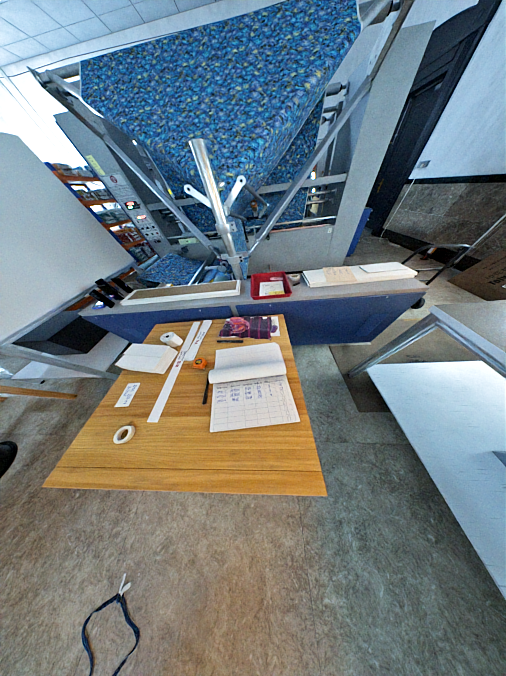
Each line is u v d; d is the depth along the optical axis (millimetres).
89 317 964
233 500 743
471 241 1853
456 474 595
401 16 798
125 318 970
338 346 1331
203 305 870
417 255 2461
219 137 761
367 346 1297
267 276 1011
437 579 547
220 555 634
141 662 503
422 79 2163
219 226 747
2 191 778
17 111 3226
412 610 514
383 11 810
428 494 688
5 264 761
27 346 1216
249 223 2058
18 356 781
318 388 1090
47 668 513
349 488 728
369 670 459
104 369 1197
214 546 652
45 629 562
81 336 1329
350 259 2646
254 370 560
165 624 544
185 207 1836
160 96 820
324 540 632
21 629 567
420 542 604
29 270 836
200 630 529
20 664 522
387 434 859
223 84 780
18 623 577
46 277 897
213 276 1324
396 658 466
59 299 941
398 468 758
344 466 785
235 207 1006
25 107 3183
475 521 514
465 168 1850
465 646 467
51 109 3201
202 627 533
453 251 2037
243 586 579
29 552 698
